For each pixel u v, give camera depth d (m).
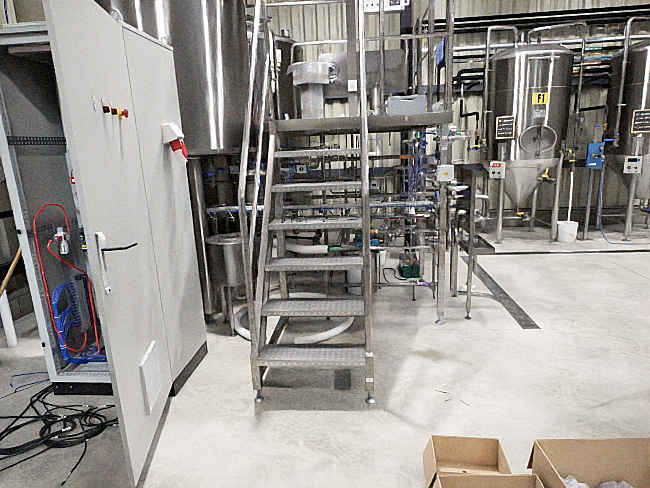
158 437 2.191
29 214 2.447
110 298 1.621
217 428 2.241
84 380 2.564
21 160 2.399
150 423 2.002
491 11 6.284
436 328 3.311
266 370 2.801
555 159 5.436
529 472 1.856
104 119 1.710
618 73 5.502
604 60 6.130
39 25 2.173
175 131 2.454
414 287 3.883
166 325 2.449
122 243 1.808
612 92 5.635
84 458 2.063
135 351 1.867
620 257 4.957
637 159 5.306
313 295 4.035
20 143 2.337
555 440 1.554
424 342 3.090
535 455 1.557
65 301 2.726
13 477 1.961
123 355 1.713
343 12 6.460
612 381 2.504
